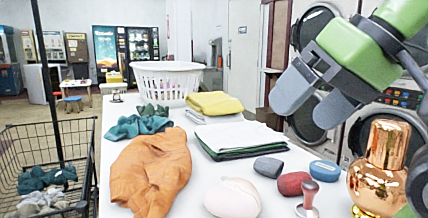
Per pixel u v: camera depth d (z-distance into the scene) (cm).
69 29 667.7
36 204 113.4
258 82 345.9
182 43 235.3
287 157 89.4
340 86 23.6
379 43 21.5
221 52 448.5
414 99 167.4
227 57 415.8
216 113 118.0
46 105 504.7
